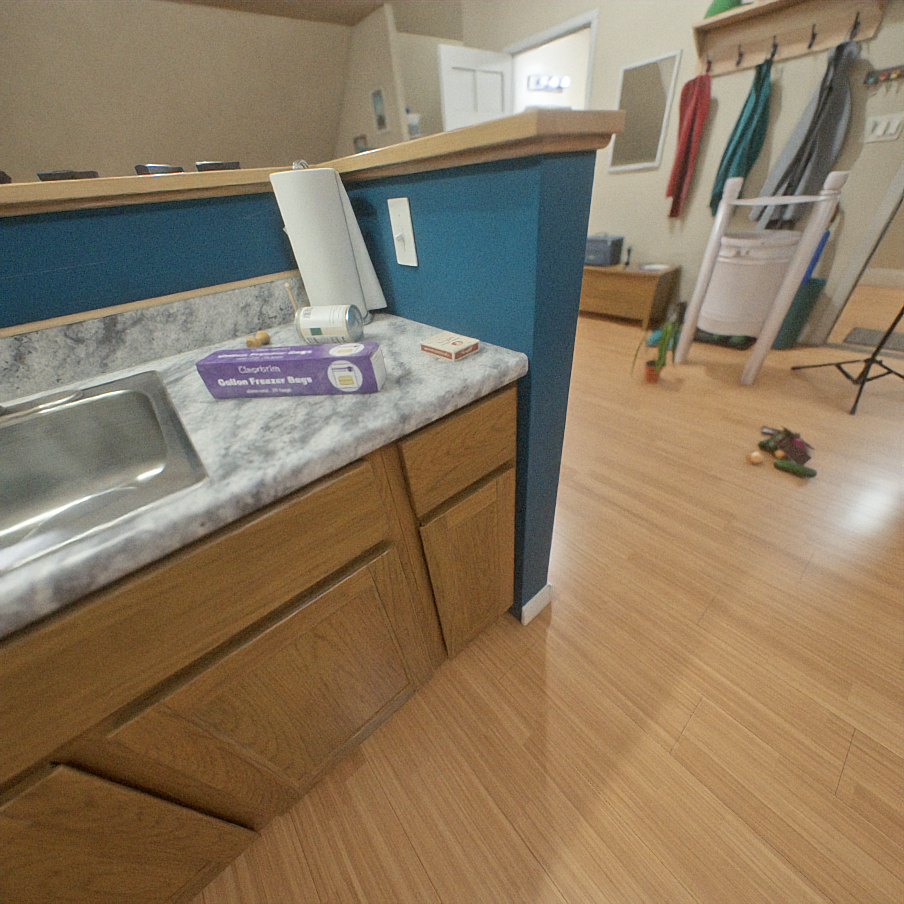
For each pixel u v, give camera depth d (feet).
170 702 1.517
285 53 14.329
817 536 4.432
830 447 5.705
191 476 1.386
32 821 1.354
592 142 1.609
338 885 2.524
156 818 1.744
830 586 3.919
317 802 2.881
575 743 3.036
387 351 2.302
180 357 2.567
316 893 2.504
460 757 3.028
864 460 5.409
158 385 2.149
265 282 2.807
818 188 7.421
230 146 16.510
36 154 13.351
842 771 2.760
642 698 3.249
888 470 5.205
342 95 16.924
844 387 7.059
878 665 3.294
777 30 6.982
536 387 2.198
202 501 1.274
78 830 1.505
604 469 5.756
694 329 7.998
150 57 12.501
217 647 1.633
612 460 5.915
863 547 4.258
